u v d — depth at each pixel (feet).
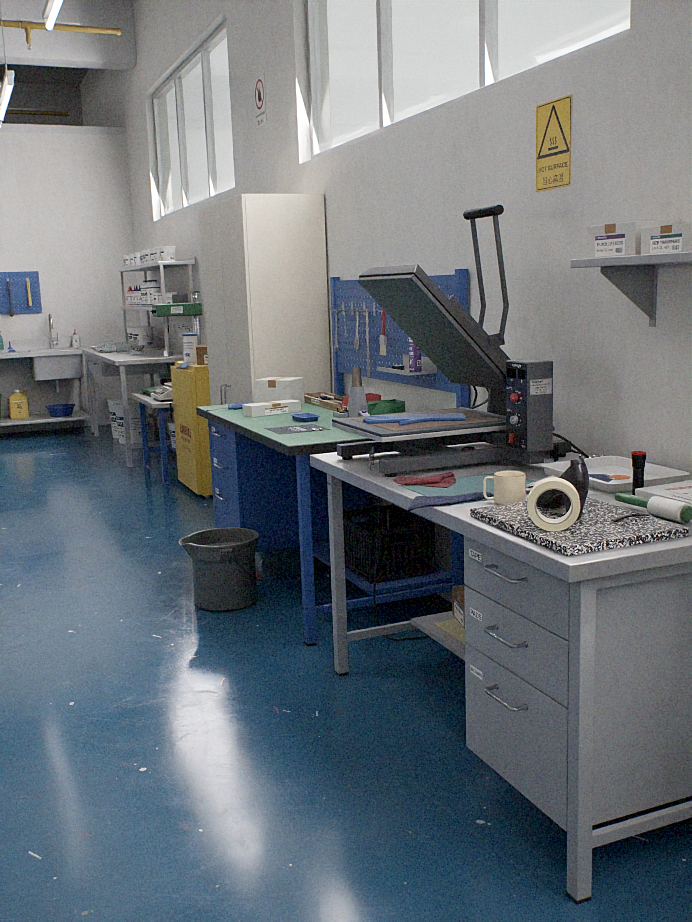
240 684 10.894
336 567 10.775
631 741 6.974
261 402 15.281
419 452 9.848
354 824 7.972
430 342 10.115
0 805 8.465
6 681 11.211
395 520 13.947
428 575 12.900
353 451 10.264
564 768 6.806
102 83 35.341
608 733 6.874
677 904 6.814
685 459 8.777
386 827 7.911
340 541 10.742
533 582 6.931
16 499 21.396
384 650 11.763
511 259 11.120
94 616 13.384
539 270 10.620
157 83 27.364
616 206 9.303
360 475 9.390
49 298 32.019
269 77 18.235
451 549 13.282
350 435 11.958
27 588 14.786
